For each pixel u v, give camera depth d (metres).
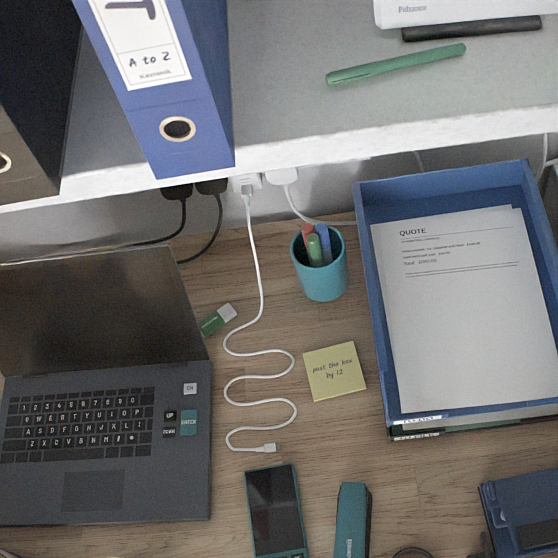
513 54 0.691
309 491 0.962
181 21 0.523
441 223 1.058
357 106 0.684
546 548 0.804
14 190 0.671
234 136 0.688
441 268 1.019
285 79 0.718
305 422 1.014
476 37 0.711
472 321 0.970
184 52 0.548
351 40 0.734
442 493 0.934
